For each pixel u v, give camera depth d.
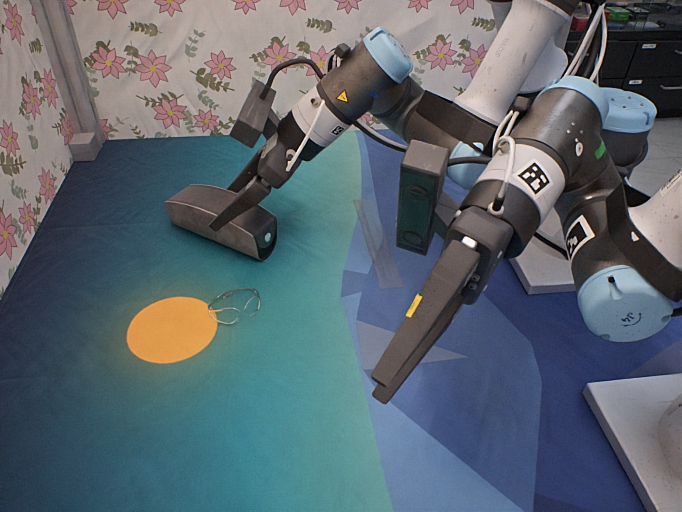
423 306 0.344
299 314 0.642
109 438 0.507
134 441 0.506
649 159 2.471
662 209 0.355
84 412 0.529
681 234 0.349
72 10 0.822
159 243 0.741
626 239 0.371
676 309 0.379
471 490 0.477
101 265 0.702
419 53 0.939
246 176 0.716
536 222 0.398
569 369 0.586
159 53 0.883
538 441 0.516
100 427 0.516
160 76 0.909
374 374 0.335
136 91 0.921
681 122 2.804
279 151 0.612
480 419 0.534
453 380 0.571
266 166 0.608
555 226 0.694
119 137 0.973
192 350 0.595
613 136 0.602
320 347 0.603
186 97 0.939
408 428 0.525
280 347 0.601
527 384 0.569
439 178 0.368
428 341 0.399
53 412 0.528
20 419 0.520
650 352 0.607
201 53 0.892
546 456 0.504
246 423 0.525
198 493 0.468
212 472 0.484
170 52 0.885
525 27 0.499
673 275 0.345
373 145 0.978
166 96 0.934
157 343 0.601
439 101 0.566
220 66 0.911
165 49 0.880
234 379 0.565
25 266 0.697
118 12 0.833
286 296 0.665
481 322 0.639
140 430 0.515
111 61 0.882
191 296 0.661
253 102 0.605
